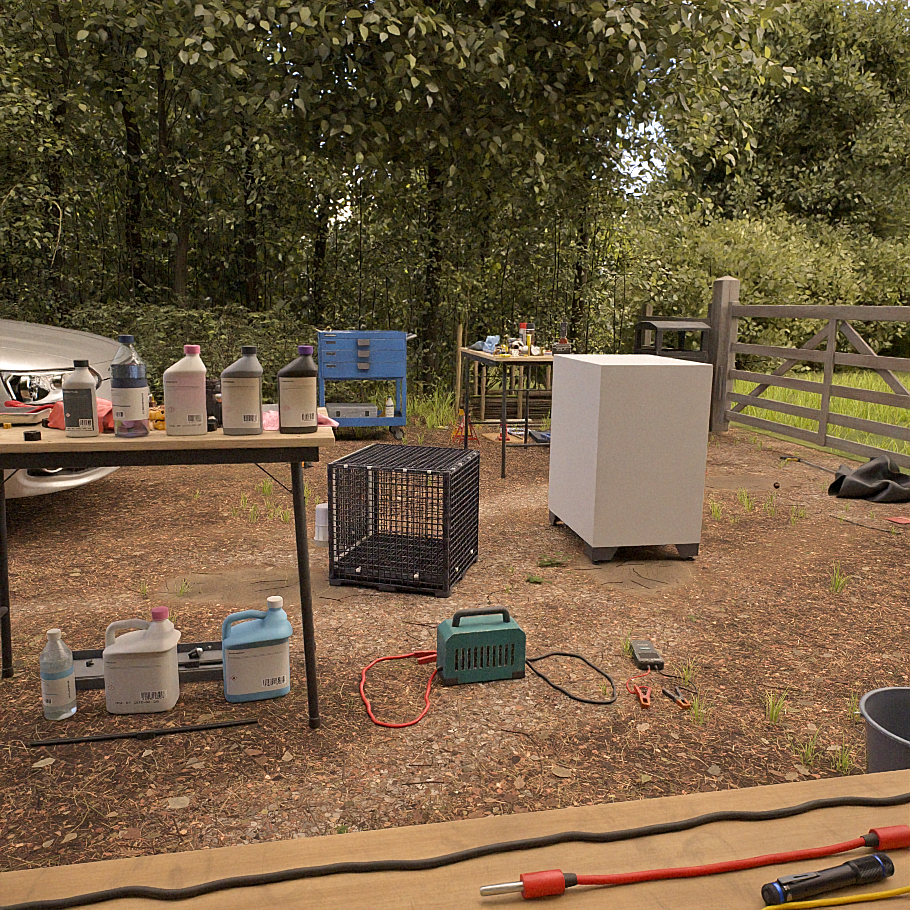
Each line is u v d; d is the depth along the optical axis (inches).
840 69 566.09
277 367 308.11
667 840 23.72
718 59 284.00
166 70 268.75
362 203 351.74
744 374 282.39
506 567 140.86
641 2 280.12
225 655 90.87
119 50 305.31
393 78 263.86
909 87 599.33
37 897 21.12
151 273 353.94
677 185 668.77
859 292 567.00
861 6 583.05
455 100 308.13
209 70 292.30
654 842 23.62
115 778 77.15
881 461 197.13
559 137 334.22
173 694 90.39
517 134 274.80
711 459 243.88
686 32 278.52
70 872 22.06
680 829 24.16
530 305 376.23
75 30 277.13
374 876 22.07
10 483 144.27
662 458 140.96
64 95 290.67
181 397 78.59
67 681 87.60
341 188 286.42
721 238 530.59
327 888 21.59
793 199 613.49
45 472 149.03
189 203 304.29
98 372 156.93
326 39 256.16
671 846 23.46
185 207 302.99
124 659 87.86
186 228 304.68
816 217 602.74
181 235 304.44
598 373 137.34
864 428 223.30
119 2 263.40
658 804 25.43
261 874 21.76
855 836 24.01
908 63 626.40
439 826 24.22
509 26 287.57
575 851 23.19
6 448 74.15
